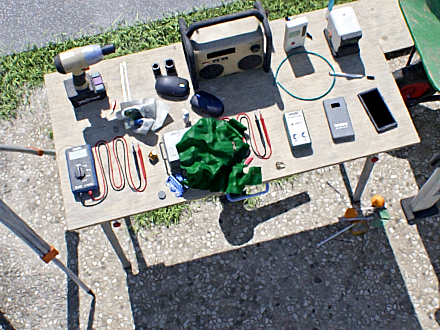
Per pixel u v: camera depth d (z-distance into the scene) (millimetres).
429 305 2502
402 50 2982
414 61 2700
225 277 2584
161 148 1898
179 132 1896
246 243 2638
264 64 2037
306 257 2602
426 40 2360
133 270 2613
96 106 2025
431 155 2760
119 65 2084
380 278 2554
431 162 2062
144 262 2624
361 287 2543
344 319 2495
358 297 2527
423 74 2539
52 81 2070
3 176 2811
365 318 2493
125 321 2530
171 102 2019
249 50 1911
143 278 2597
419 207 2574
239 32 1878
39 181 2793
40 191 2774
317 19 2122
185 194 1890
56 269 2629
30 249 2669
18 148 2249
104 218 1871
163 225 2686
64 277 2614
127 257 2636
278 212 2686
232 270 2594
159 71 2046
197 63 1909
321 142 1939
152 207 1878
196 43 1869
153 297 2564
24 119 2923
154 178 1915
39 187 2782
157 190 1899
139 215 2709
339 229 2644
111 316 2541
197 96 1985
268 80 2035
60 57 1813
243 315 2519
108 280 2600
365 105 1970
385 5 3047
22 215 2732
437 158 2024
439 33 2484
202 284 2576
